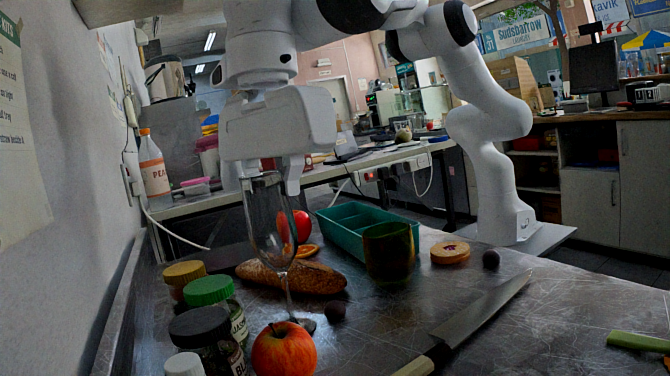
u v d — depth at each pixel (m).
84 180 0.531
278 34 0.426
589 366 0.255
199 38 6.891
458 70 0.825
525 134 0.840
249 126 0.472
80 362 0.304
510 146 2.535
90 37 0.805
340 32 0.462
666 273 1.363
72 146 0.497
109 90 1.013
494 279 0.485
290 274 0.604
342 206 0.918
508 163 0.901
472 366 0.325
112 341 0.328
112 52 1.252
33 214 0.294
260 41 0.420
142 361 0.406
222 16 5.492
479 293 0.461
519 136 0.849
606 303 0.331
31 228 0.282
